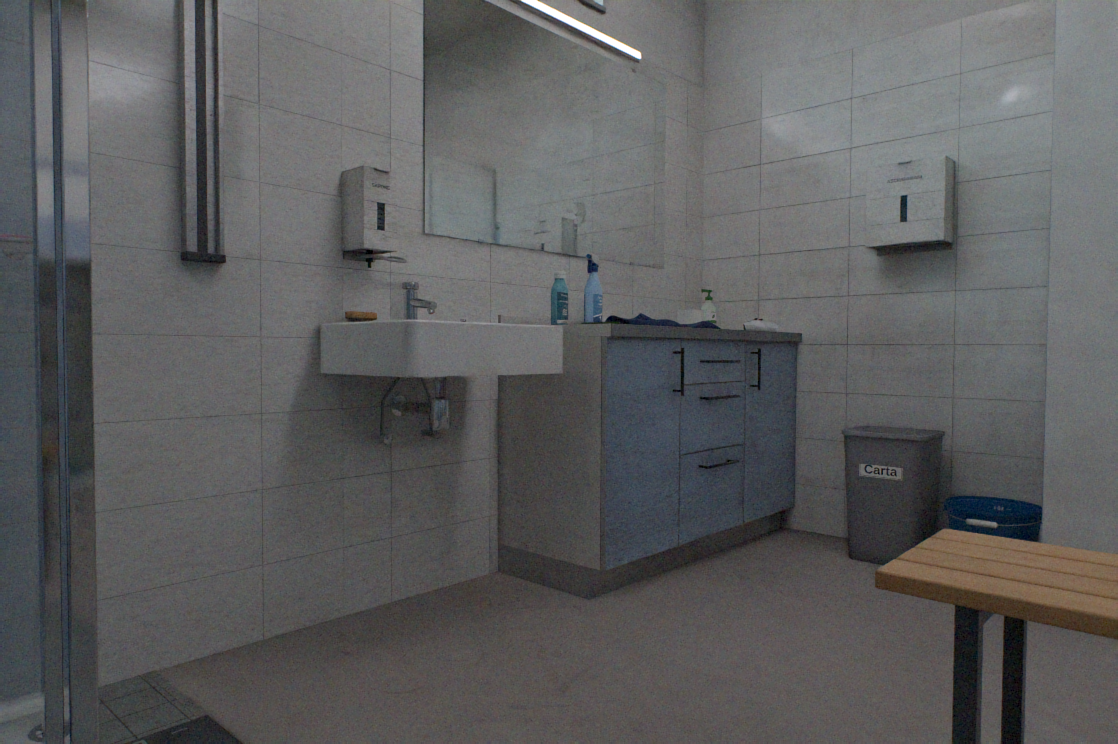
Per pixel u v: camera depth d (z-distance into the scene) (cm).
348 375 211.4
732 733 148.3
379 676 173.4
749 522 301.9
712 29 343.2
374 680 171.3
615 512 226.5
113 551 168.2
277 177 194.4
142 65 170.0
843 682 171.5
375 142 216.0
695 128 341.0
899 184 275.9
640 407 234.6
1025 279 259.9
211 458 183.7
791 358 312.8
